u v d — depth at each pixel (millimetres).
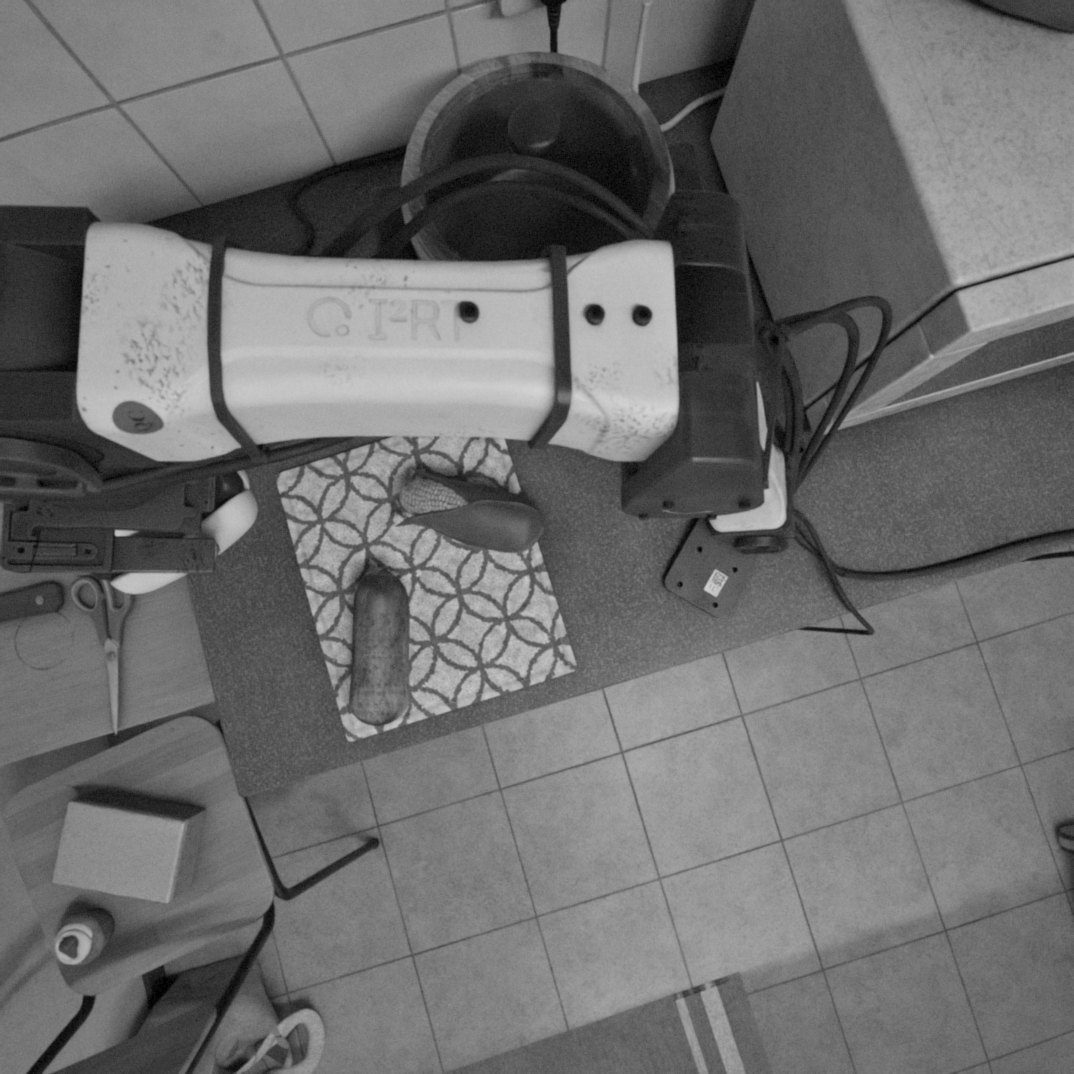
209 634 636
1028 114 408
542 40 606
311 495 646
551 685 631
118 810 992
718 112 636
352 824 1495
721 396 198
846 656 1531
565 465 653
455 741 1513
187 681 790
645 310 198
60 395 181
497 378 197
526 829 1493
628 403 199
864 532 645
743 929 1469
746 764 1506
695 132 689
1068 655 1529
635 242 206
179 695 789
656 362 200
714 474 214
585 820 1494
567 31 604
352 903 1477
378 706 573
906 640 1534
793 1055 1442
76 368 195
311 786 1504
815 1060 1440
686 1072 1434
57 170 587
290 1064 1375
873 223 456
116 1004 1319
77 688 790
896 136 410
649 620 637
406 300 194
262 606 639
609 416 202
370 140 663
